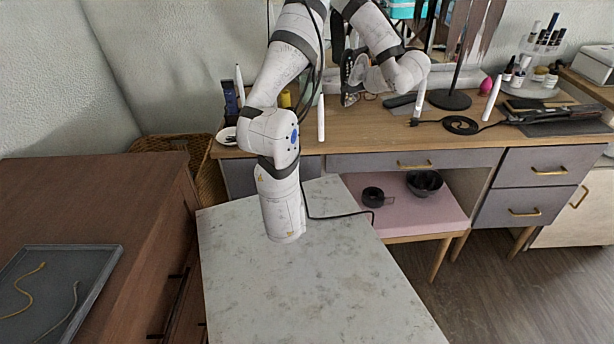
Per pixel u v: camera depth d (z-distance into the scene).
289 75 0.610
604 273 1.435
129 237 0.595
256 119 0.548
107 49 1.218
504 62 1.299
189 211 0.831
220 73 1.293
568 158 1.035
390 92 1.232
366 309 0.611
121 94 1.330
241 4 1.129
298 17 0.589
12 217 0.643
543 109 1.023
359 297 0.630
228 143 0.988
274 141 0.539
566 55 1.287
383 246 0.722
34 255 0.563
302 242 0.738
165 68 1.273
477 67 1.257
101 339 0.457
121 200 0.672
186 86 1.326
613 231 1.424
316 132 1.030
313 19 0.587
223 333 0.585
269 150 0.553
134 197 0.678
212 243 0.743
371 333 0.577
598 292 1.368
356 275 0.668
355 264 0.688
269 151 0.556
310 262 0.696
